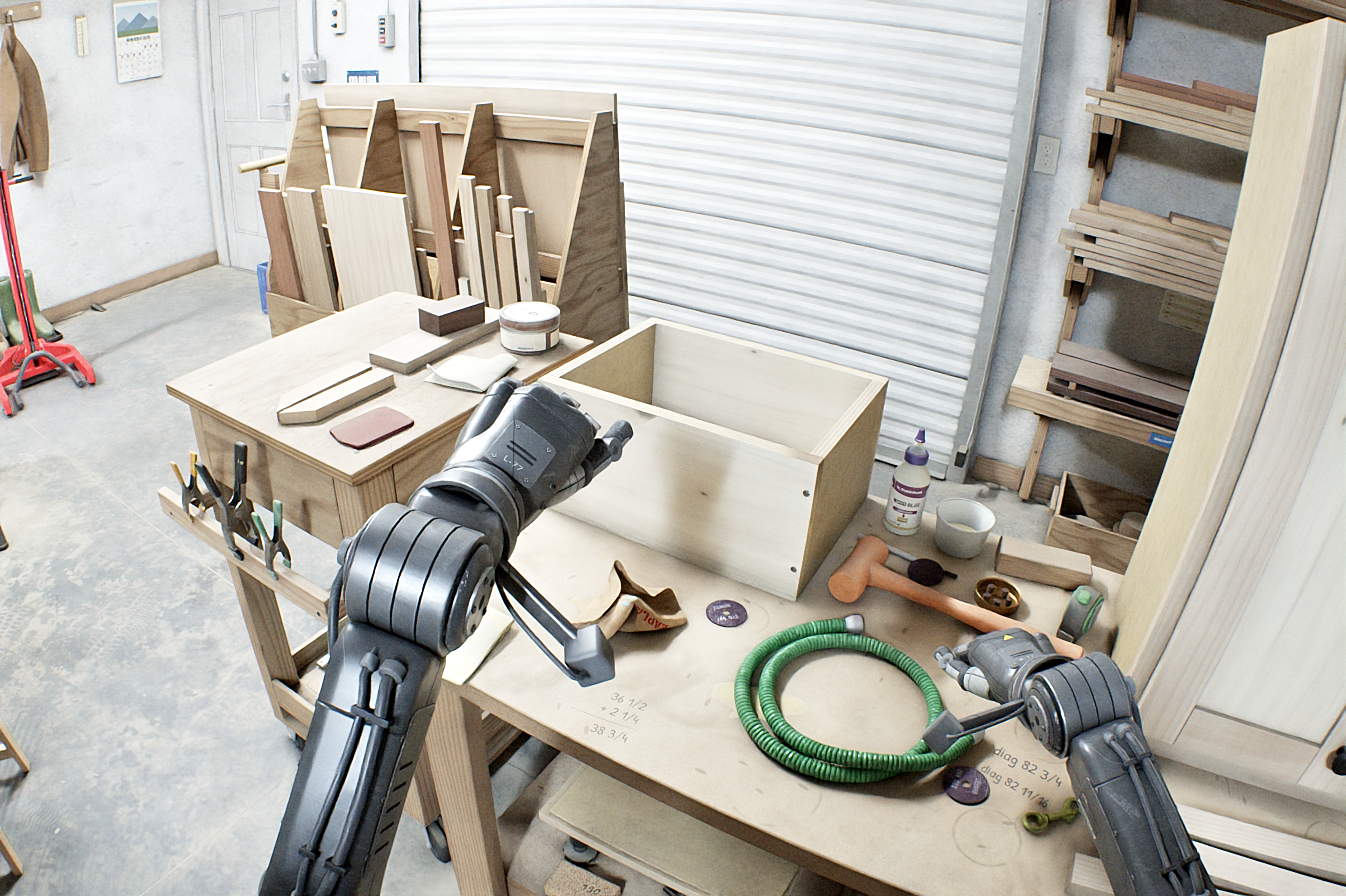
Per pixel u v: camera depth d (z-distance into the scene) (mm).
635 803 1217
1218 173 1955
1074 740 491
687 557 1090
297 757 1587
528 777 1604
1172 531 781
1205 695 707
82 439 2726
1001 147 2257
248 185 4315
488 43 3061
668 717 845
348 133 2586
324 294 2477
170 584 2046
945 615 1003
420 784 1294
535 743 1687
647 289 3113
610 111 2006
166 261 4433
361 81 3538
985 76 2191
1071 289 2266
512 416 516
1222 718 697
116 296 4179
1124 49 1967
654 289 3099
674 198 2910
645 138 2868
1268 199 626
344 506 1039
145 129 4018
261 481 1146
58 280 3821
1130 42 1949
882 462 2834
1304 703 644
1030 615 1001
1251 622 656
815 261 2721
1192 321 2162
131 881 1242
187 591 2029
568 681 887
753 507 1000
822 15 2380
